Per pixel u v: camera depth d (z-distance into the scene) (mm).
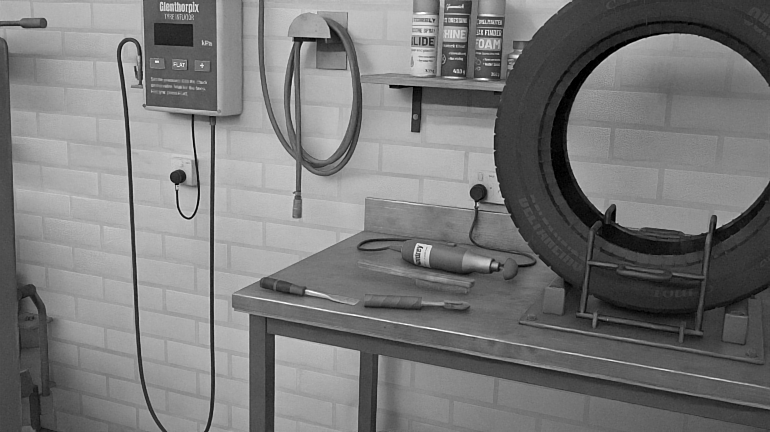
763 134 1869
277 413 2543
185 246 2558
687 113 1922
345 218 2323
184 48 2291
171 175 2443
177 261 2583
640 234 1711
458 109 2134
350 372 2412
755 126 1871
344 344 1639
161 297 2633
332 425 2473
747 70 1856
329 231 2351
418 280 1814
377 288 1747
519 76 1570
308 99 2297
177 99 2332
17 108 2720
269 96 2343
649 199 1993
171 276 2601
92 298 2749
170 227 2566
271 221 2421
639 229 1970
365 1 2178
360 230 2313
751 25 1400
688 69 1903
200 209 2511
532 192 1603
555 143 1744
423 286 1772
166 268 2603
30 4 2616
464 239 2143
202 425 2666
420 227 2185
